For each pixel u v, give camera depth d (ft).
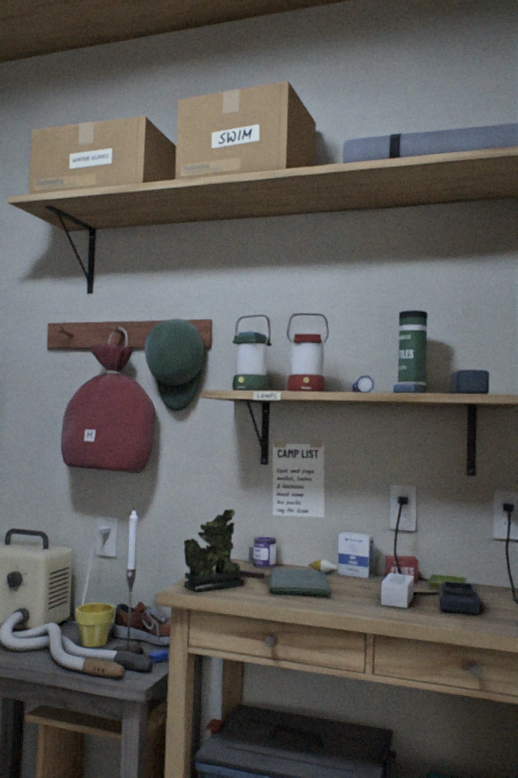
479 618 4.425
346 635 4.465
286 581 5.016
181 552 6.292
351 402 5.423
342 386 5.885
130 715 5.007
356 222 5.931
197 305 6.390
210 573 4.955
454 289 5.623
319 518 5.883
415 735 5.514
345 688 5.722
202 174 5.520
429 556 5.561
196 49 6.556
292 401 5.629
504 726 5.300
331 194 5.551
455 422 5.557
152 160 5.827
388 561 5.375
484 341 5.520
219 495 6.202
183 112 5.624
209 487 6.239
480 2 5.693
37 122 7.128
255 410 6.136
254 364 5.553
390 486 5.675
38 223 7.047
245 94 5.414
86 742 6.501
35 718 5.694
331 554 5.829
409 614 4.467
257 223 6.238
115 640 5.973
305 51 6.184
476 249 5.584
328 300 5.973
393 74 5.901
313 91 6.135
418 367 5.248
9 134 7.240
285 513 5.981
